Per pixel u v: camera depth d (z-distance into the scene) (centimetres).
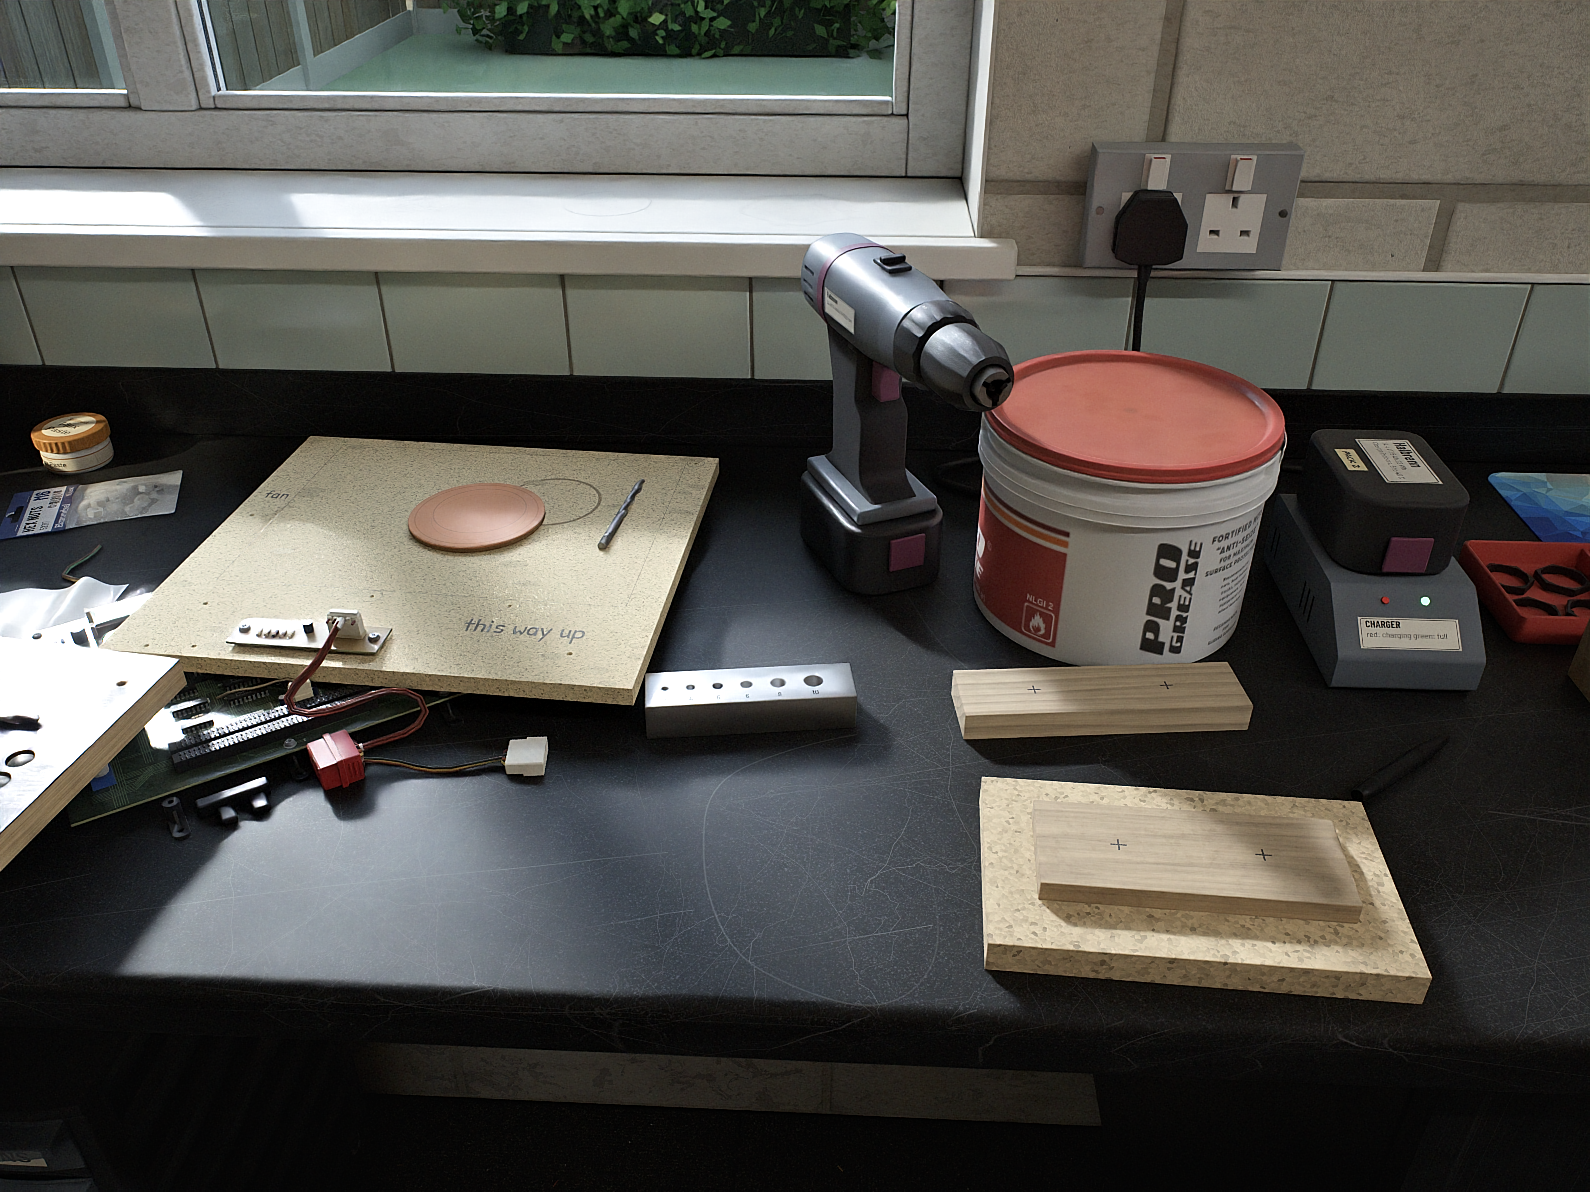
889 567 87.5
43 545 95.3
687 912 64.4
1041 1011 59.2
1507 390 103.2
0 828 61.7
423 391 107.7
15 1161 96.8
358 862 67.4
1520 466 105.6
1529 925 63.5
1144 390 84.1
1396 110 93.2
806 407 106.6
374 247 100.0
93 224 103.0
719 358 105.4
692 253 98.9
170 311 105.7
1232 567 79.8
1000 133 95.4
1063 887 62.0
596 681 75.0
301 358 107.4
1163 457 75.9
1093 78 93.1
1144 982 60.6
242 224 102.7
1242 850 63.8
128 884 66.1
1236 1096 93.8
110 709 69.5
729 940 62.8
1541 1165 65.3
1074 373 86.6
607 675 75.5
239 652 77.6
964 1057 60.2
